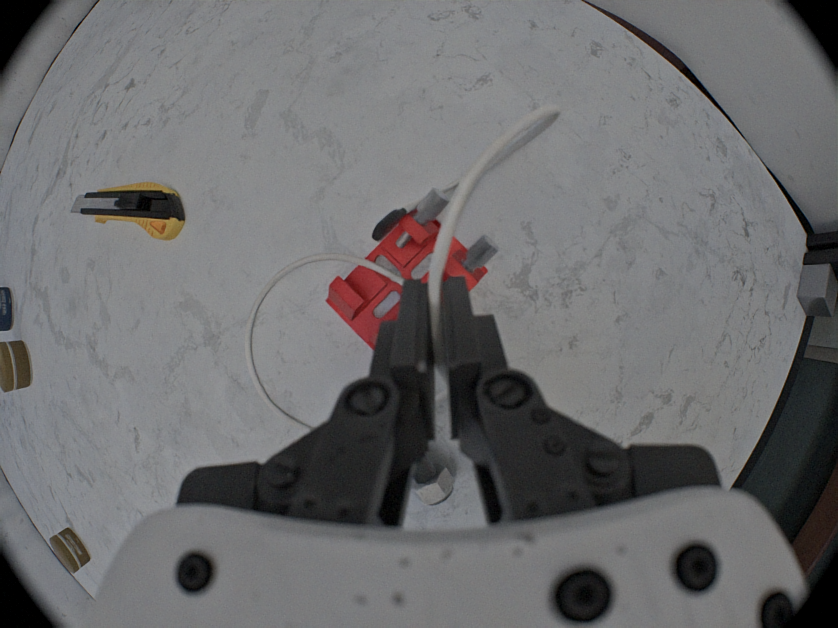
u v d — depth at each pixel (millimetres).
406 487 62
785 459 318
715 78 139
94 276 178
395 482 63
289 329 173
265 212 171
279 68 167
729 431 166
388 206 169
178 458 180
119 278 177
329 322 172
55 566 194
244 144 170
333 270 171
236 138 170
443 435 172
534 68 162
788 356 161
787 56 66
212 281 174
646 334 166
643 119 160
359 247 170
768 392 163
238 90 169
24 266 184
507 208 167
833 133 69
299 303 172
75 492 192
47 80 176
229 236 172
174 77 170
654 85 158
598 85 161
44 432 191
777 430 374
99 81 172
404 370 61
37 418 191
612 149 163
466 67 164
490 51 163
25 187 181
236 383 175
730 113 152
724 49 111
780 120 110
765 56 83
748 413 165
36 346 186
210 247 173
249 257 172
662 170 162
